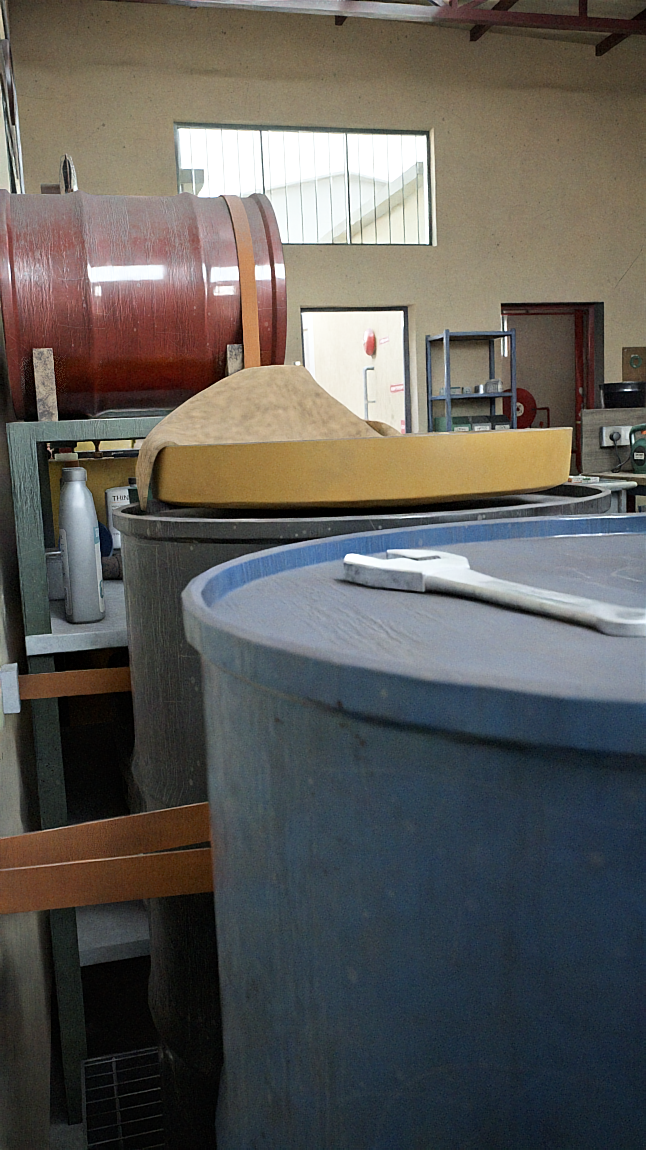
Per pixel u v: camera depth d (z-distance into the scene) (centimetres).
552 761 29.3
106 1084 150.2
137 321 152.8
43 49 695.0
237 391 113.1
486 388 793.1
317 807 36.2
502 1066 31.8
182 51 718.6
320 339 1192.1
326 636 45.3
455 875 31.8
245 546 91.0
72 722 289.9
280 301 156.8
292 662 35.1
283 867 38.6
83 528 154.1
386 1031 34.9
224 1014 49.3
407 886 33.3
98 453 287.3
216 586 55.7
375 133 770.8
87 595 155.6
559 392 1318.5
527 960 30.7
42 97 698.8
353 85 753.1
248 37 729.1
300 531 88.2
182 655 97.5
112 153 715.5
